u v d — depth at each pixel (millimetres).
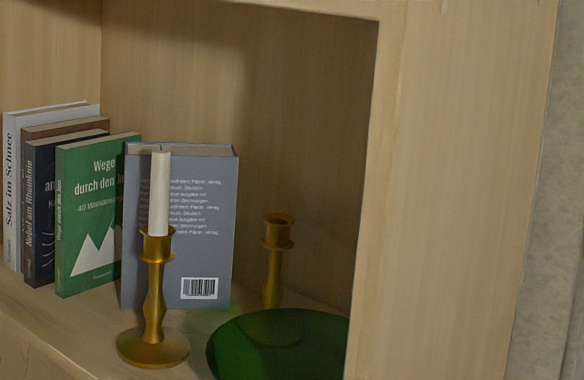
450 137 525
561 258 667
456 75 516
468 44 522
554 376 678
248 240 938
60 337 804
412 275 517
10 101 1020
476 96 547
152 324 774
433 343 566
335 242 841
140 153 853
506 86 587
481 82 549
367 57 790
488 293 636
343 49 811
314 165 853
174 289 868
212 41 952
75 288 901
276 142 891
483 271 618
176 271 864
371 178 479
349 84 810
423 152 498
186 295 870
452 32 501
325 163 842
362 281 490
